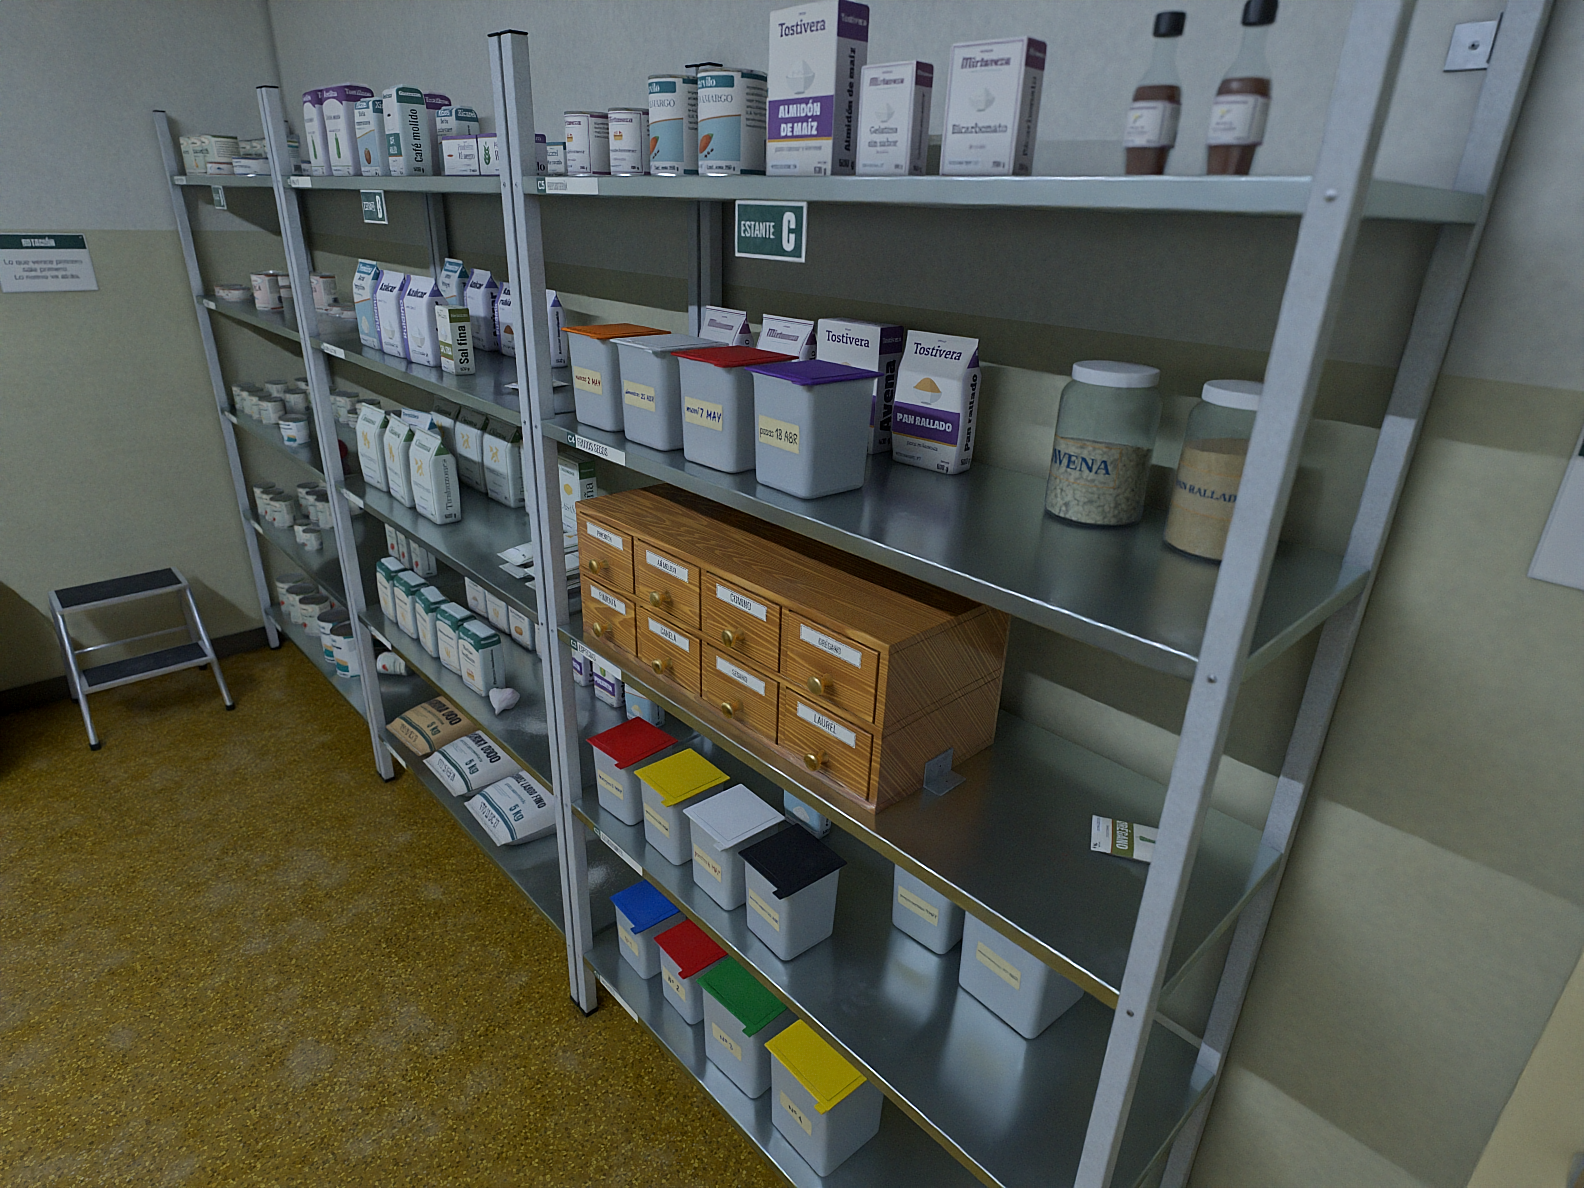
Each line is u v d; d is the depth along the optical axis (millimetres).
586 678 2272
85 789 2796
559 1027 2047
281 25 3028
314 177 2023
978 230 1292
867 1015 1378
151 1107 1838
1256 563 718
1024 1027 1346
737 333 1556
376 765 2906
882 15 1320
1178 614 862
